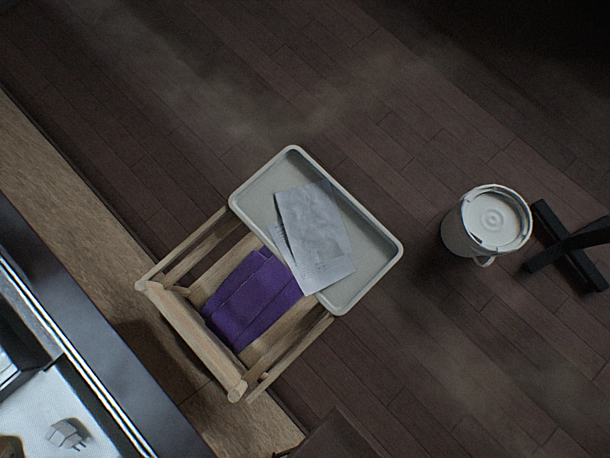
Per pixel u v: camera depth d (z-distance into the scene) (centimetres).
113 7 191.5
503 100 177.4
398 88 179.2
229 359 81.5
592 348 149.2
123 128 174.3
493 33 186.9
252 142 172.2
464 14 189.8
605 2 191.0
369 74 181.2
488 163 169.3
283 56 183.9
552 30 187.1
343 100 177.6
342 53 184.3
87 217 122.5
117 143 172.4
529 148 171.1
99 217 135.1
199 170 168.9
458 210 138.2
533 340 150.0
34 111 176.7
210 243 84.0
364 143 171.9
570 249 152.3
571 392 145.2
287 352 149.2
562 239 154.2
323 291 79.9
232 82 180.3
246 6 191.6
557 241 156.5
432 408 143.9
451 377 146.6
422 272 157.0
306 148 171.4
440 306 153.5
